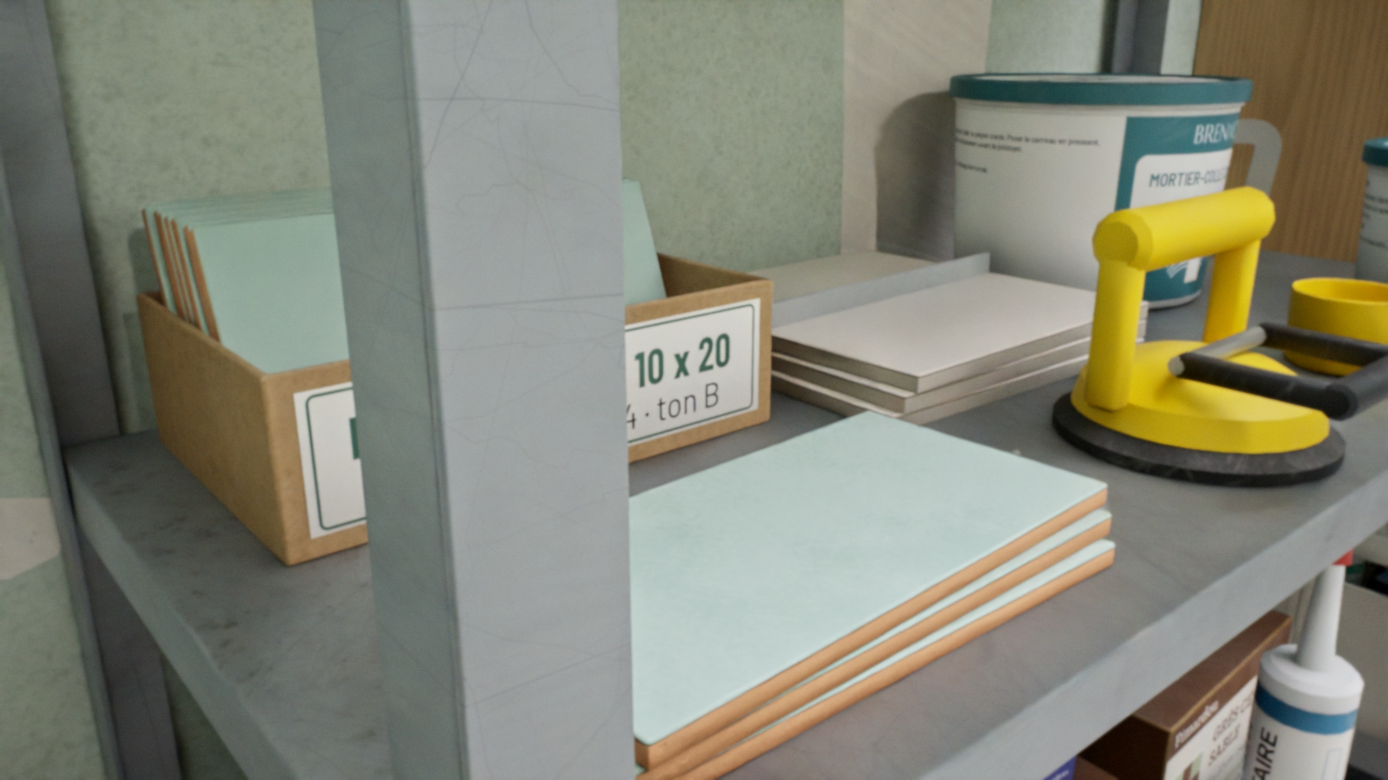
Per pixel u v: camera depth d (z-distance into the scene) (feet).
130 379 1.568
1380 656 3.348
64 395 1.475
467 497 0.475
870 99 2.435
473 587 0.489
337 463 1.152
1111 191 2.102
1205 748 2.457
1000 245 2.250
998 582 1.024
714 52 2.119
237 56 1.558
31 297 1.422
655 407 1.427
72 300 1.454
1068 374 1.774
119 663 1.608
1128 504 1.299
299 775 0.827
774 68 2.230
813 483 1.163
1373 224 2.269
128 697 1.629
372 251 0.479
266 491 1.144
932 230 2.692
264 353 1.289
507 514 0.491
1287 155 3.182
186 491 1.338
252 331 1.283
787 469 1.200
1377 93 2.973
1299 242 3.204
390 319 0.479
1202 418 1.362
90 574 1.552
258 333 1.287
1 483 1.492
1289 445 1.361
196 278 1.297
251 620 1.042
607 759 0.571
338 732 0.875
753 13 2.159
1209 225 1.421
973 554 1.003
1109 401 1.406
